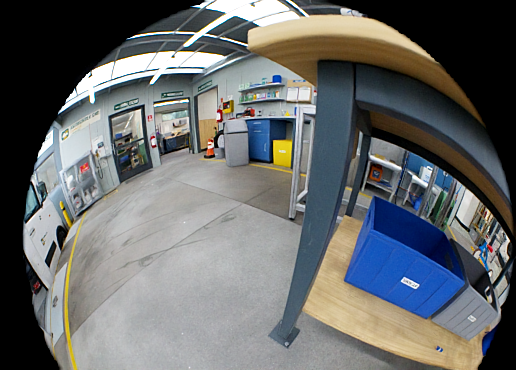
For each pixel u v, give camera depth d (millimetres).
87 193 1749
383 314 364
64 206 1242
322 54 60
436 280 243
